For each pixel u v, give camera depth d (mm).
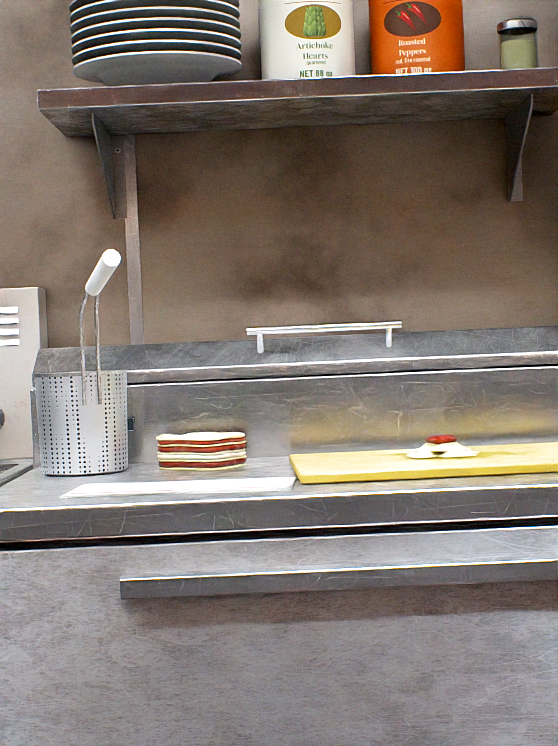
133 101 2194
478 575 1600
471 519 1626
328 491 1645
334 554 1632
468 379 2168
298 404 2166
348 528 1674
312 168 2499
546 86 2200
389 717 1637
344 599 1634
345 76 2197
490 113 2439
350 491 1635
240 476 1875
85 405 1975
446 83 2198
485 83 2198
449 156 2501
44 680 1632
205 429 2166
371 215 2502
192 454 1991
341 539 1632
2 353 2350
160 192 2498
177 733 1635
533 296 2507
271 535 1658
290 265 2502
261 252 2501
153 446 2165
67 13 2490
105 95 2194
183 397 2164
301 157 2498
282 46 2298
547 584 1635
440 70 2304
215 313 2503
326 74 2292
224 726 1635
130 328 2500
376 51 2343
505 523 1670
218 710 1635
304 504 1623
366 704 1636
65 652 1632
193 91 2195
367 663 1635
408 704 1637
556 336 2211
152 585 1597
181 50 2233
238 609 1633
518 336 2215
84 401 1969
